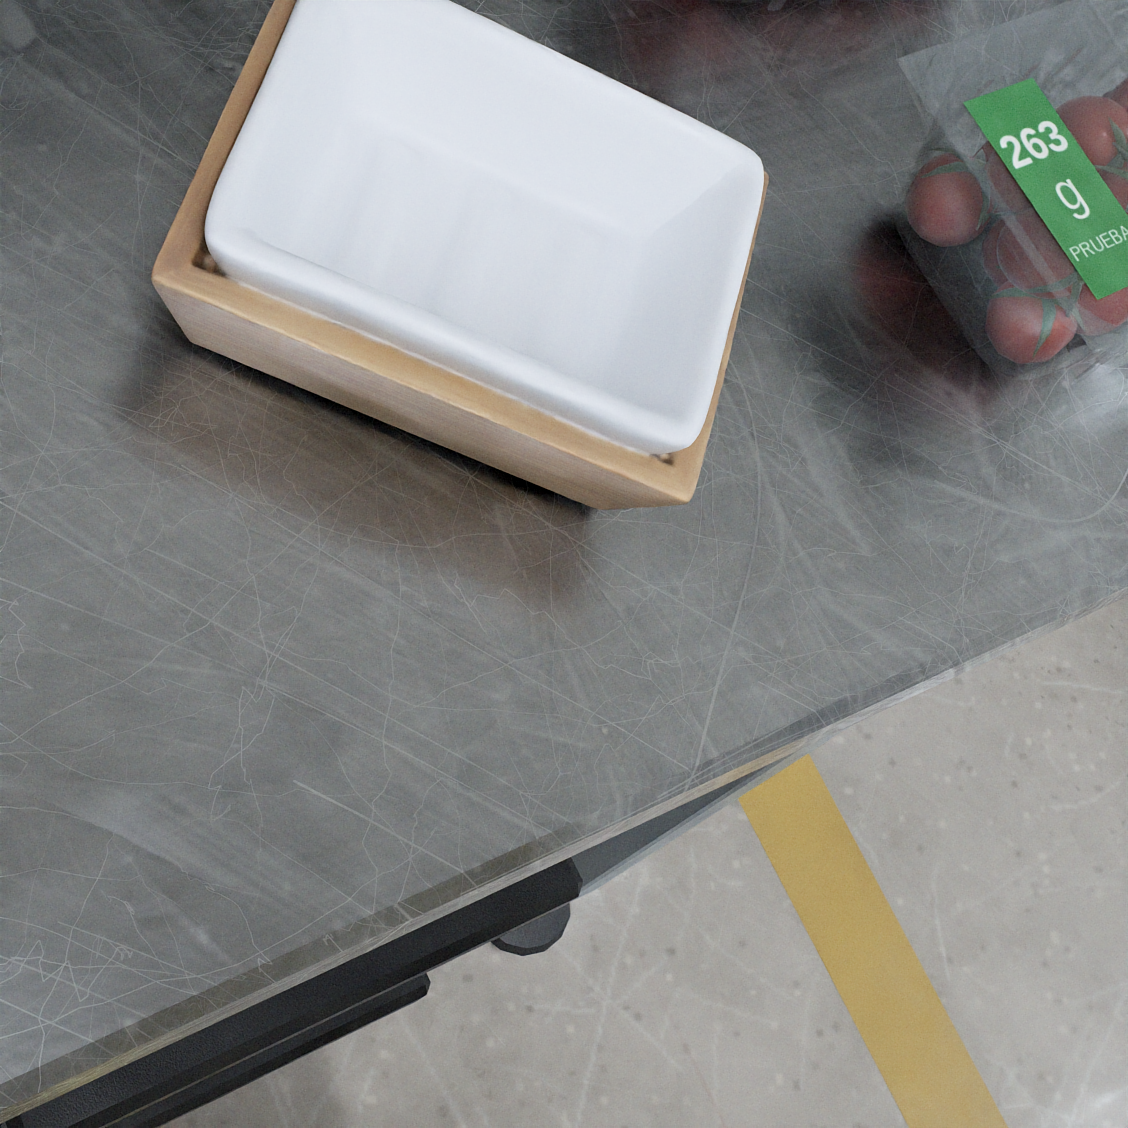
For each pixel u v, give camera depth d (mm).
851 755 1492
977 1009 1439
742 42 502
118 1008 344
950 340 485
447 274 406
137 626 375
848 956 1418
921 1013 1420
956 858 1488
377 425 413
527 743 395
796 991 1391
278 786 372
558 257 420
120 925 350
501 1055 1291
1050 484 477
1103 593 472
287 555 393
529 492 420
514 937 1315
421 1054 1272
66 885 349
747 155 419
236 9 446
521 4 479
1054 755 1563
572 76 410
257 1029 442
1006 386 485
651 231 430
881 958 1427
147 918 352
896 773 1500
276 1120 1221
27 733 358
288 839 368
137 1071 429
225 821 365
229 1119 1210
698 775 409
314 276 364
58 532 377
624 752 402
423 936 466
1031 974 1469
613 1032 1327
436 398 379
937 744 1526
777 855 1431
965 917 1469
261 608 386
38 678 363
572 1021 1320
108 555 379
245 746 373
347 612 392
